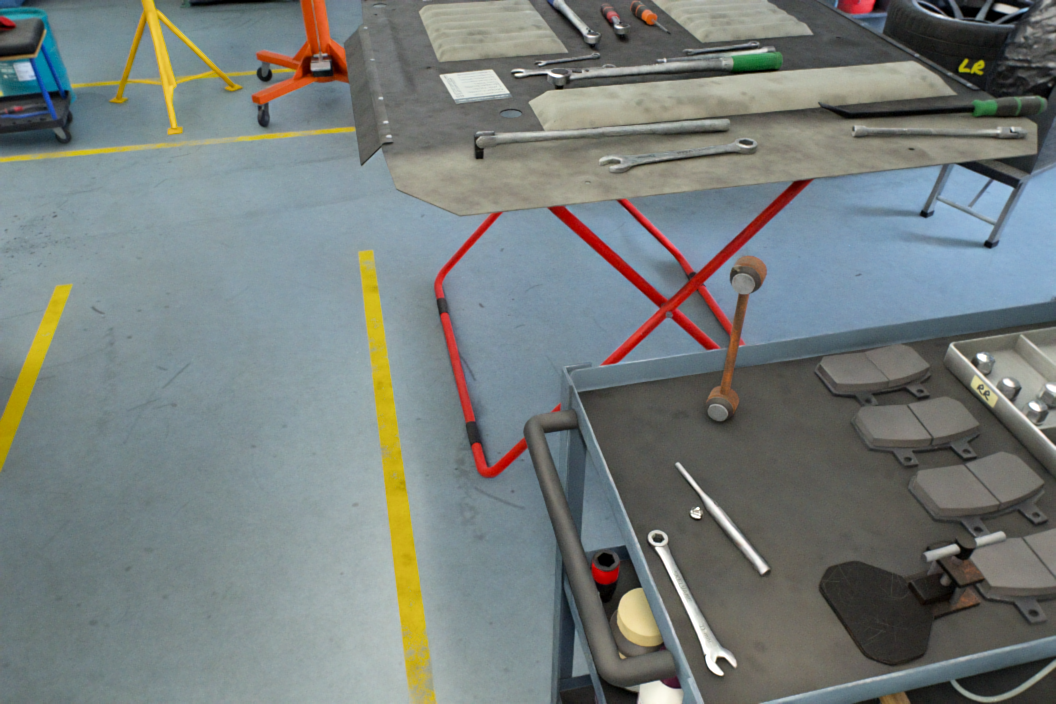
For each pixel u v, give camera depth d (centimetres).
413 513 188.1
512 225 292.4
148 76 408.1
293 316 248.5
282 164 330.6
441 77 156.1
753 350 97.4
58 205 303.0
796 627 70.5
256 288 260.4
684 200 307.6
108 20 480.0
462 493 193.0
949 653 68.6
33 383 223.6
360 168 328.0
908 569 75.3
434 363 231.0
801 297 257.4
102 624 165.2
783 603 72.4
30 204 303.5
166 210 300.3
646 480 83.8
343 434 208.4
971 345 98.0
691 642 69.3
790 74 150.3
